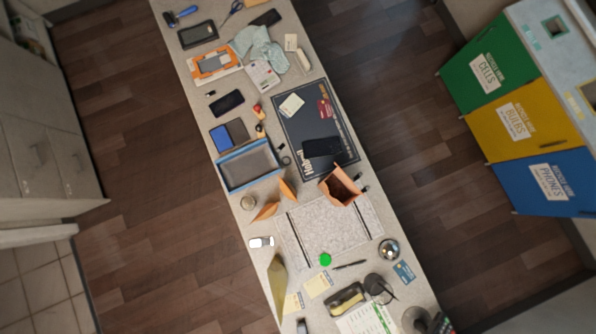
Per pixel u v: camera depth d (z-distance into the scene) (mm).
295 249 951
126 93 2018
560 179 1421
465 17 1901
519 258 1832
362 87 2024
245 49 1065
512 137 1594
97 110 1998
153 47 2076
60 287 1805
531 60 1312
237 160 999
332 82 2030
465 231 1860
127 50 2073
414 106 2000
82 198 1623
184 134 1969
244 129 1021
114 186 1910
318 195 985
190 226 1867
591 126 1231
